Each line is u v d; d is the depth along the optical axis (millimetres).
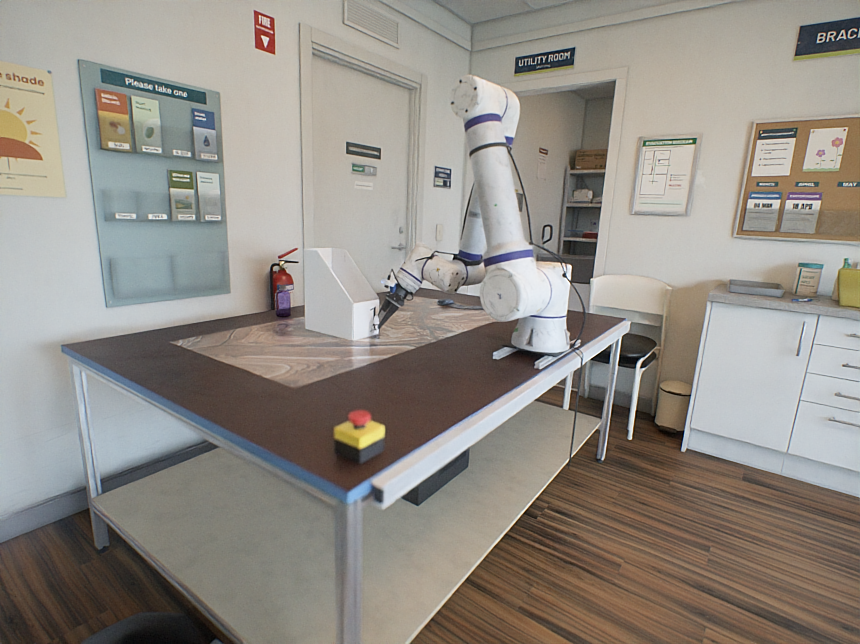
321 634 1132
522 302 1367
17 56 1525
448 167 3514
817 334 2175
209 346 1554
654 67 2794
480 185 1435
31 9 1532
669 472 2387
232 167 2177
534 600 1550
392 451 922
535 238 4945
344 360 1468
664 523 1977
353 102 2756
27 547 1683
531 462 1979
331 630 1144
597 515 2014
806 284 2401
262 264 2391
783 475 2397
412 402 1166
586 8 2966
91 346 1503
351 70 2704
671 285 2930
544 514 2006
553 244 5357
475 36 3446
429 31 3094
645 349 2649
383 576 1323
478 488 1773
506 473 1886
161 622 1157
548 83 3172
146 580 1561
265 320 1949
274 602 1219
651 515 2028
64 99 1642
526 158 4483
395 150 3108
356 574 857
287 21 2272
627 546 1827
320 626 1154
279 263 2374
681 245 2861
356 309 1679
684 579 1667
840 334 2125
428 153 3299
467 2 3083
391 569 1351
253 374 1314
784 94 2457
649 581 1651
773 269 2606
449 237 3679
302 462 868
